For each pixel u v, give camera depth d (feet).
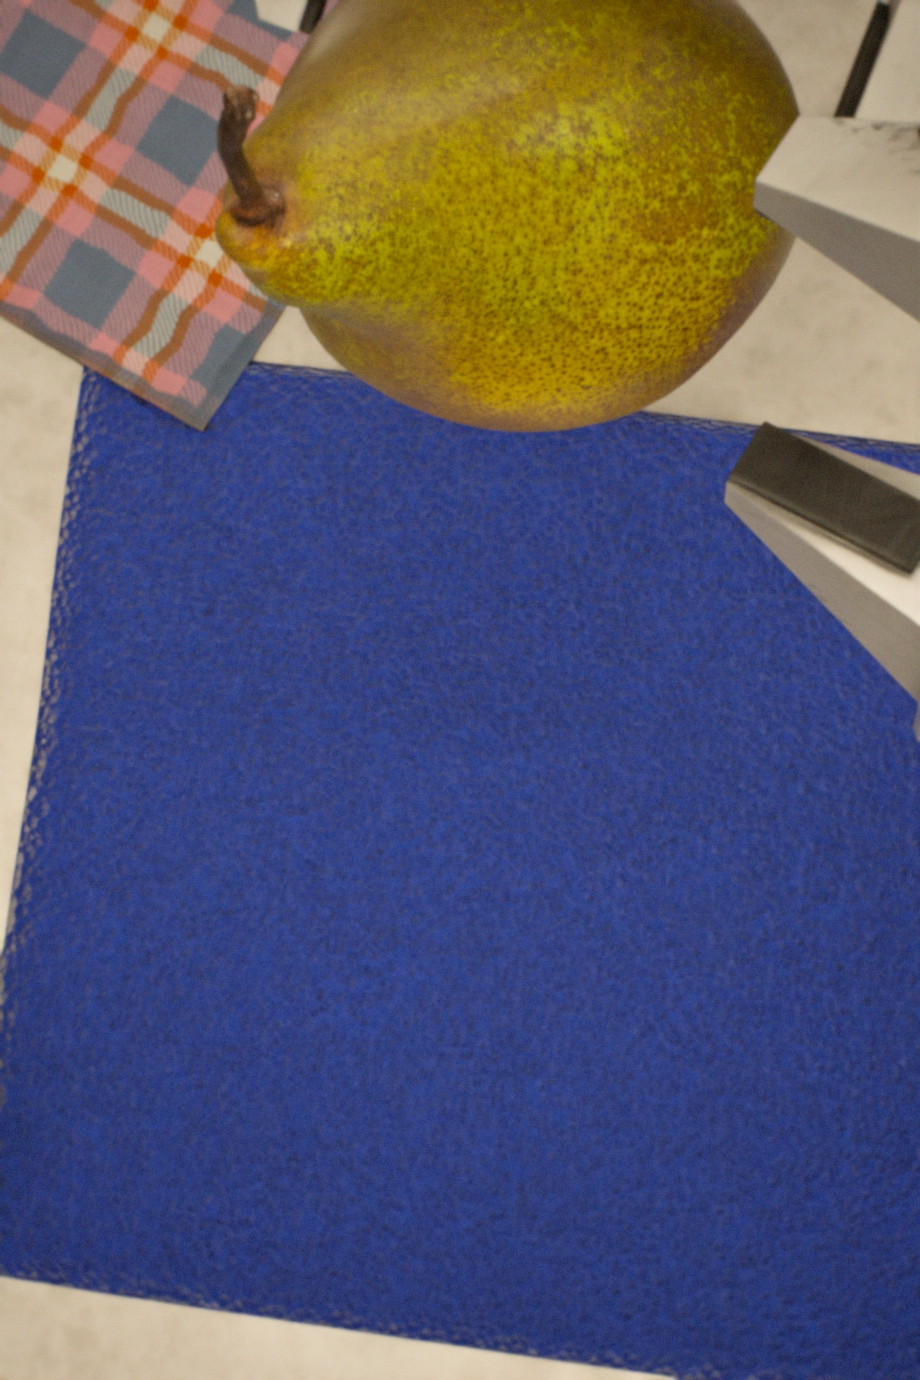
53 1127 2.298
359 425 2.384
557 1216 2.283
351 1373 2.272
